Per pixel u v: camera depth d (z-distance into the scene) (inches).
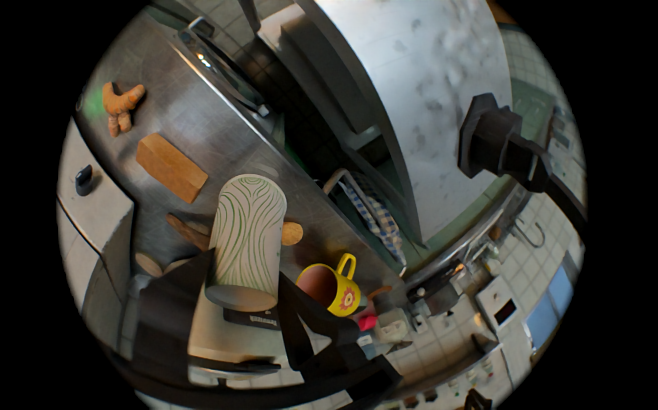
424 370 19.94
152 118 3.32
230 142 5.10
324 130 37.71
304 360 2.94
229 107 4.35
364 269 13.00
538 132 11.37
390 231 14.79
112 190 3.12
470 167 10.42
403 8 3.22
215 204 6.43
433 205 12.60
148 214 5.52
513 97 19.08
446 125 7.99
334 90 24.06
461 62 5.09
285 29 15.41
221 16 13.50
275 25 16.43
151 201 5.23
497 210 16.69
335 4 3.27
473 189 13.17
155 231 6.24
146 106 2.90
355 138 34.56
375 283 15.98
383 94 6.46
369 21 3.95
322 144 39.86
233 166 5.68
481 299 20.58
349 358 2.28
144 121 3.19
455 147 9.22
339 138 34.32
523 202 23.06
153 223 5.92
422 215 13.02
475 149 8.76
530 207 20.68
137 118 2.93
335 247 10.06
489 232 19.19
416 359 23.38
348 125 31.62
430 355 22.03
